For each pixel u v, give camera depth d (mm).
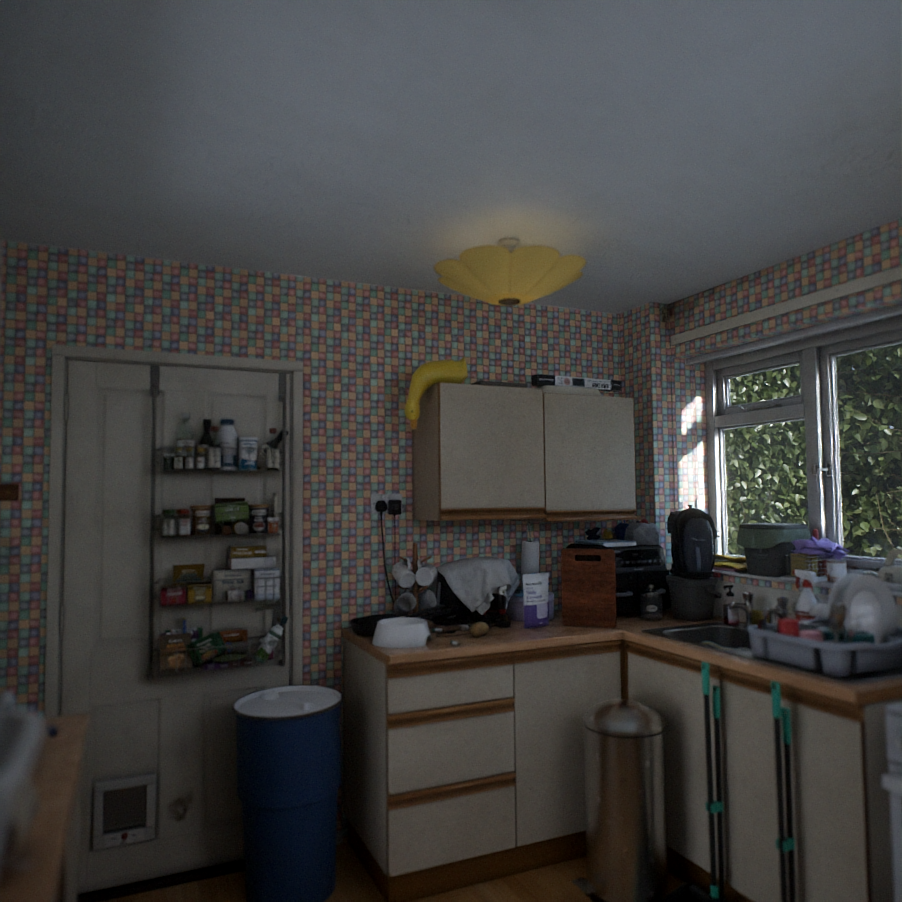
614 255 2847
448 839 2585
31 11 1401
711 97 1726
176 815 2751
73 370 2690
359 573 3100
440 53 1545
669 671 2697
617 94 1709
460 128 1859
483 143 1939
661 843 2512
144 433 2782
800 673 2198
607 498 3271
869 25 1466
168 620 2777
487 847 2646
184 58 1554
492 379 3422
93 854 2629
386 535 3160
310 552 3018
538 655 2789
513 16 1429
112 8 1394
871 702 2000
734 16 1435
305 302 3069
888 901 1996
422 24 1450
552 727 2788
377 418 3173
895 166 2098
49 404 2650
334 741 2589
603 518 3245
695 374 3609
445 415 2959
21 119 1795
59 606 2623
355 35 1482
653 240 2685
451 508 2947
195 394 2864
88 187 2186
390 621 2815
